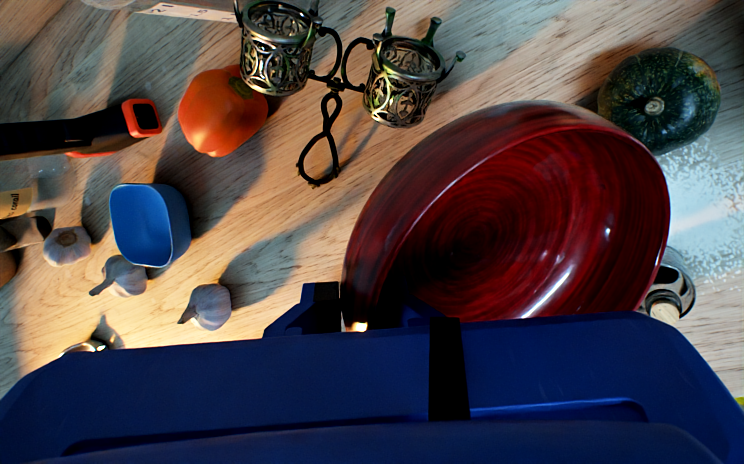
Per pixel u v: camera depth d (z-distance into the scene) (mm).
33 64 670
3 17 590
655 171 199
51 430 129
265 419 128
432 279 244
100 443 127
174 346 158
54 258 657
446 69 428
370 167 482
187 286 638
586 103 386
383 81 387
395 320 196
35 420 131
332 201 510
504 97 412
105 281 625
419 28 430
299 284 555
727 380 388
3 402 136
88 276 727
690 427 118
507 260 257
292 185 528
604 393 129
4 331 876
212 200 584
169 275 648
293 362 147
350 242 191
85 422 131
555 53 388
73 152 580
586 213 251
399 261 229
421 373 140
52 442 126
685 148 364
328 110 488
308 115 499
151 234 634
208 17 398
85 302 746
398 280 202
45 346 826
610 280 253
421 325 172
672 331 150
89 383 144
